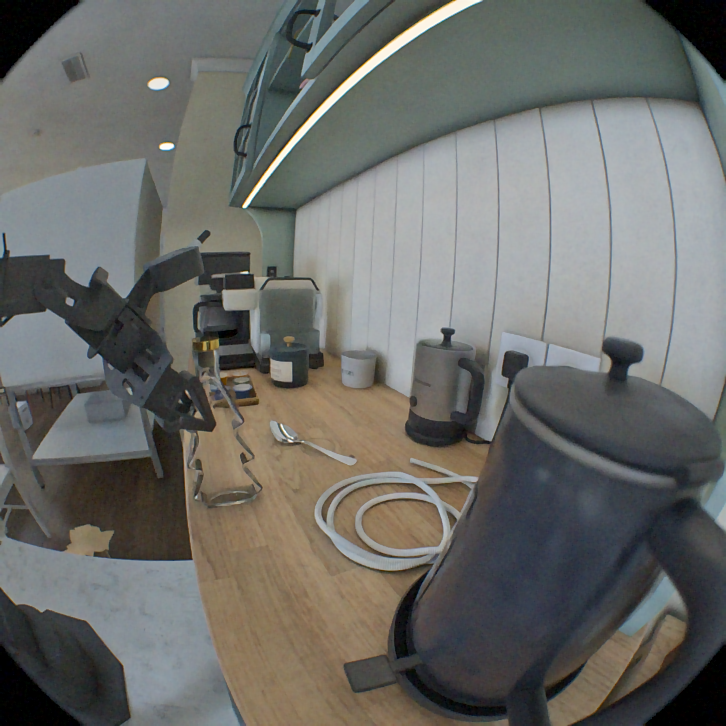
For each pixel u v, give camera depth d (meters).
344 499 0.349
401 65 0.260
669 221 0.182
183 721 0.079
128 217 1.064
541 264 0.369
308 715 0.091
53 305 0.120
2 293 0.078
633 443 0.061
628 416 0.073
